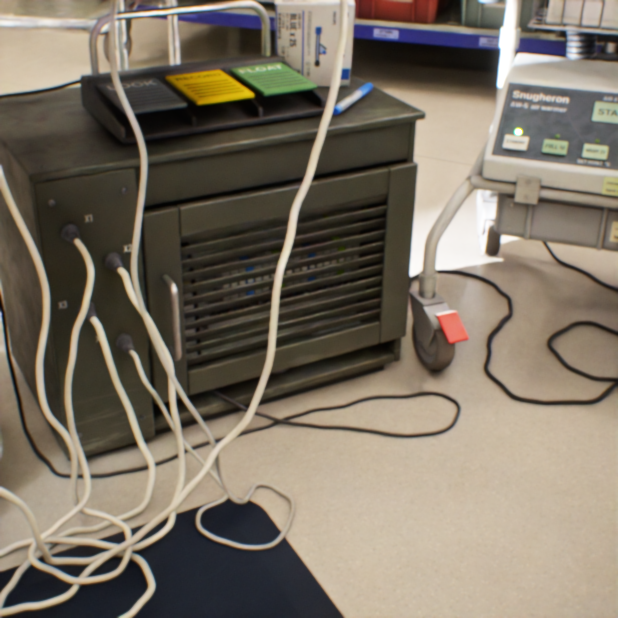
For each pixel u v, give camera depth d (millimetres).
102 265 1257
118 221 1242
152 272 1295
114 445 1389
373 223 1444
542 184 1541
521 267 1966
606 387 1593
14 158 1213
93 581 1167
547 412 1528
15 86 2954
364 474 1385
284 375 1537
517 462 1417
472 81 3104
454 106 2877
